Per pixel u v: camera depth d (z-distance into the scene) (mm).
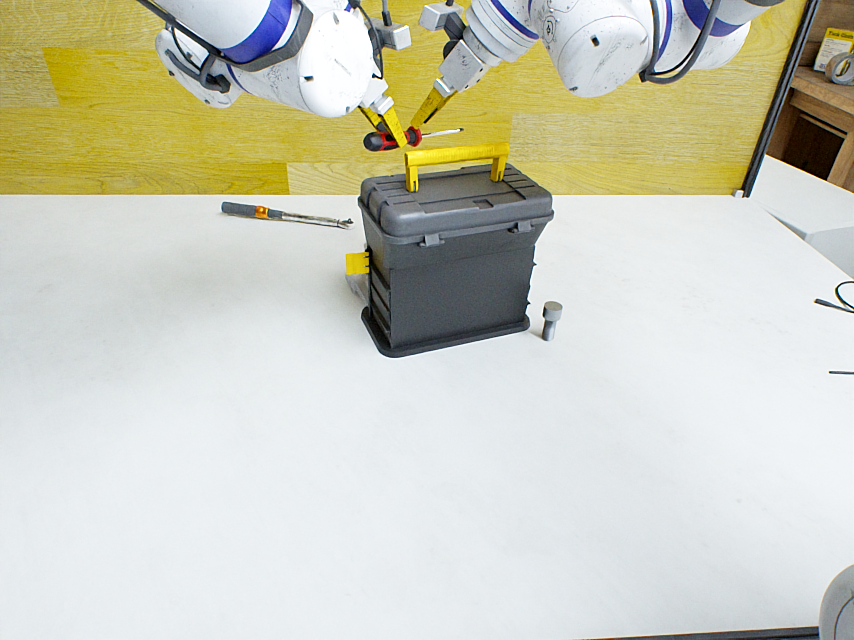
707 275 1200
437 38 1287
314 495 726
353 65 601
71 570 636
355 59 600
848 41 2317
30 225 1289
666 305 1103
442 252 873
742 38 717
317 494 728
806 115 2522
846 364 973
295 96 590
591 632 599
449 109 1375
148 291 1089
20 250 1198
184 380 891
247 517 697
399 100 1356
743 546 686
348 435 810
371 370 924
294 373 912
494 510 716
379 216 849
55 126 1336
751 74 1377
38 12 1208
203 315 1031
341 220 1325
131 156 1386
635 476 766
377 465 768
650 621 610
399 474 757
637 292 1138
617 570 656
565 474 765
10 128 1332
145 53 1264
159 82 1299
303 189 1460
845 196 1716
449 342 975
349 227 1314
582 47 645
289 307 1060
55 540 665
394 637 589
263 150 1399
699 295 1136
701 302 1115
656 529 701
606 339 1010
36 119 1325
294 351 957
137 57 1267
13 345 948
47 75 1275
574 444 809
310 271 1165
